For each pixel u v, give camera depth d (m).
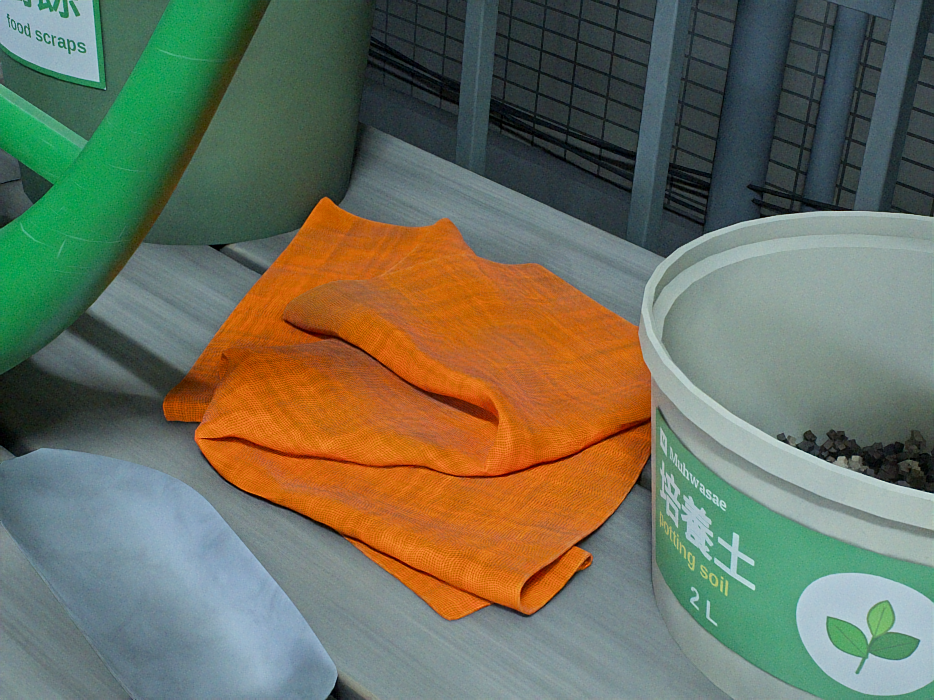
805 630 0.448
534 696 0.476
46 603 0.497
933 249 0.558
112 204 0.427
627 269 0.729
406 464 0.566
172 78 0.397
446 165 0.818
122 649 0.459
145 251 0.709
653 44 0.748
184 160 0.421
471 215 0.767
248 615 0.470
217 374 0.619
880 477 0.562
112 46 0.667
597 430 0.590
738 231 0.541
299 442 0.561
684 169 3.393
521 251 0.737
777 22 3.138
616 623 0.508
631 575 0.530
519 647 0.495
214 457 0.556
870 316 0.567
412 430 0.576
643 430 0.606
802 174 3.335
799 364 0.569
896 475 0.561
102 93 0.680
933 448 0.573
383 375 0.611
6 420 0.584
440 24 3.931
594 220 3.674
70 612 0.445
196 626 0.471
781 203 3.392
